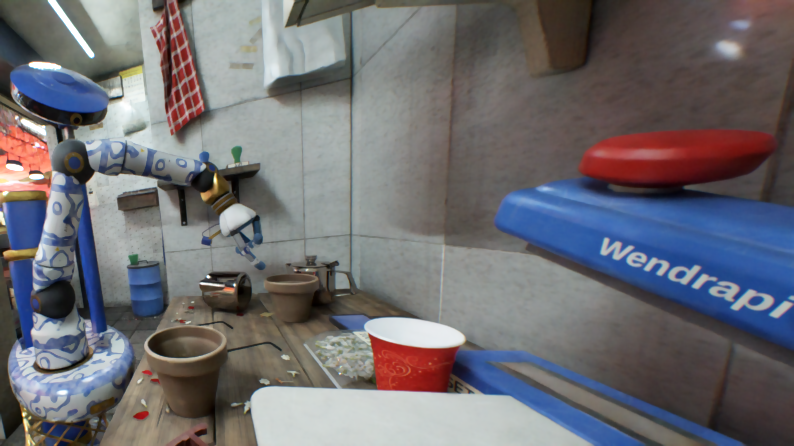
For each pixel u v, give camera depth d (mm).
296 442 218
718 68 223
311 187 840
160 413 378
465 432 208
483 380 265
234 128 866
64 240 614
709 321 159
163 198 965
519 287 383
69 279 695
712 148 155
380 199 679
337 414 241
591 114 298
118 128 3176
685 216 160
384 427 221
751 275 135
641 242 169
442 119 485
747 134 157
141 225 3317
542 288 356
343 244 846
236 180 808
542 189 227
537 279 360
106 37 2513
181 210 918
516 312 389
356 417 235
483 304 436
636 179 174
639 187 181
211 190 652
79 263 3631
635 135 188
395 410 237
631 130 271
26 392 621
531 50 316
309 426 232
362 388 379
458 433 208
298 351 498
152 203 3007
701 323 162
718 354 233
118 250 3456
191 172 635
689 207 162
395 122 604
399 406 241
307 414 246
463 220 460
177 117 874
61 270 642
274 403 265
